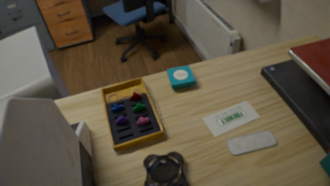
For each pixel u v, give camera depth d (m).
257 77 0.635
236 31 1.289
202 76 0.652
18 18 2.024
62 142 0.325
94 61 2.198
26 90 0.708
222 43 1.417
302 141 0.482
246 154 0.474
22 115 0.223
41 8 1.979
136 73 2.029
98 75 2.046
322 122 0.480
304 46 0.538
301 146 0.474
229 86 0.618
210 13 1.466
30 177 0.202
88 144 0.485
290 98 0.538
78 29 2.263
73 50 2.364
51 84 0.739
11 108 0.203
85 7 2.347
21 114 0.221
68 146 0.347
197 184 0.437
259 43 1.186
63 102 0.616
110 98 0.608
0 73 0.773
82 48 2.376
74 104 0.608
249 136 0.501
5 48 0.896
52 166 0.263
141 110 0.556
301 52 0.522
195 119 0.549
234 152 0.477
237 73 0.652
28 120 0.234
